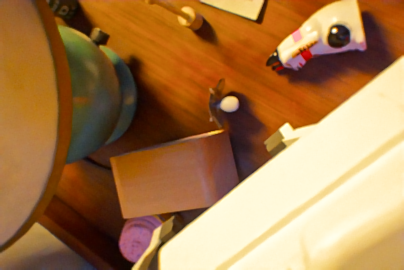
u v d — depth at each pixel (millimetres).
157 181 335
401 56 351
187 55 420
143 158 337
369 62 360
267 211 103
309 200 94
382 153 90
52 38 223
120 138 459
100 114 356
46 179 233
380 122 97
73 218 475
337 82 371
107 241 467
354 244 58
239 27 397
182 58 422
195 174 322
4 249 254
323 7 368
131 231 406
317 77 377
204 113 420
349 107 116
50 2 416
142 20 433
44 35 221
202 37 412
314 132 120
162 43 428
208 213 132
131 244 407
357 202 62
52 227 450
